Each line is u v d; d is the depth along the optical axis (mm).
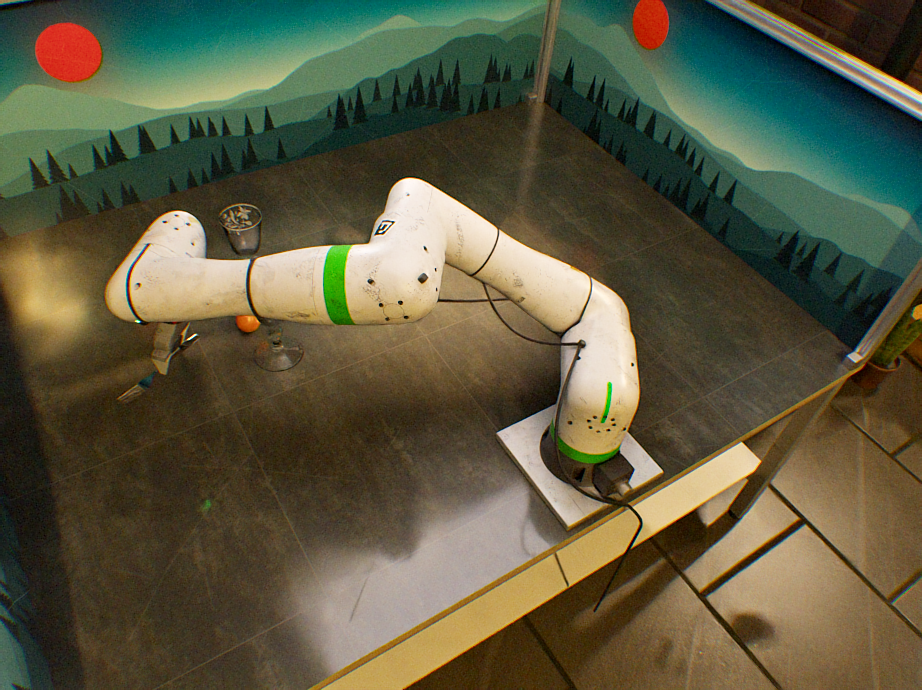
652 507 1903
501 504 1314
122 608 1132
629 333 1284
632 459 1383
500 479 1350
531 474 1342
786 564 2076
